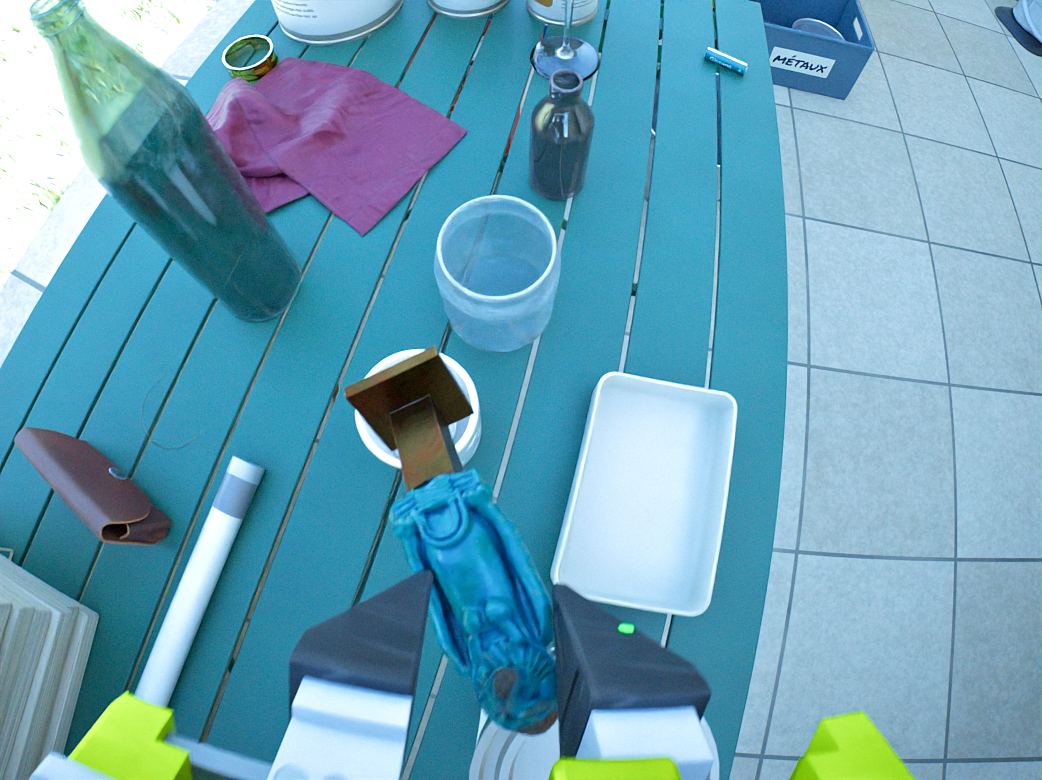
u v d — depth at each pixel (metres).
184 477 0.340
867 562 0.741
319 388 0.383
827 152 1.357
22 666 0.196
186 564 0.299
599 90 0.553
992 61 1.560
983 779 0.428
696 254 0.431
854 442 0.894
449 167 0.504
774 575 0.765
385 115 0.547
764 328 0.385
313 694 0.074
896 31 1.672
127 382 0.386
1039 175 1.231
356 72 0.585
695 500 0.312
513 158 0.506
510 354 0.393
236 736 0.225
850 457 0.877
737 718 0.218
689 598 0.269
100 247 0.470
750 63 0.568
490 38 0.614
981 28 1.683
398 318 0.416
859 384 0.968
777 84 1.520
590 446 0.343
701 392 0.331
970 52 1.593
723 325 0.391
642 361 0.381
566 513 0.306
